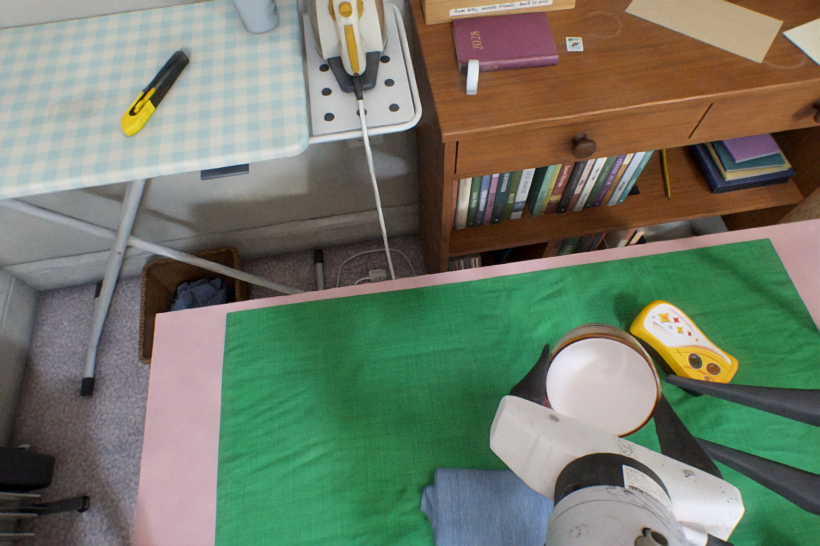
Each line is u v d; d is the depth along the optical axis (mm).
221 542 587
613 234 1261
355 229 1522
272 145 662
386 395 656
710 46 769
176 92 713
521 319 696
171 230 1412
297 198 1371
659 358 651
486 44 764
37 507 1191
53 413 1381
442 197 874
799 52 756
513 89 744
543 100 732
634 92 732
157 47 757
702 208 1089
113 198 1255
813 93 775
